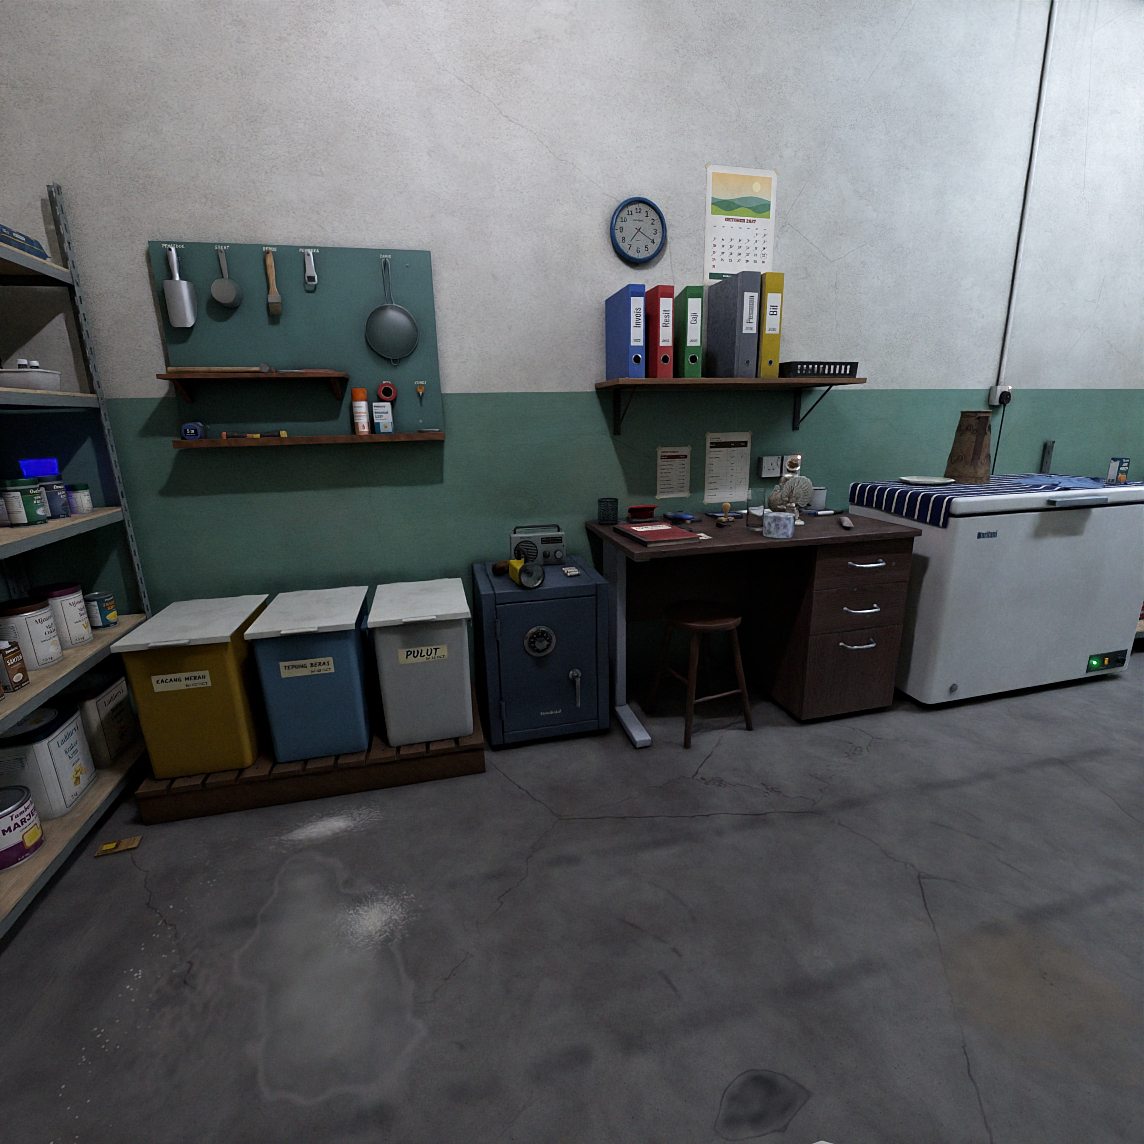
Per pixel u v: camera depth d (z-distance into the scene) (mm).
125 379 1841
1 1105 974
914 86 2236
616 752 2012
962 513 2013
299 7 1716
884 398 2546
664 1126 939
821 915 1335
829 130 2197
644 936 1293
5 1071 1028
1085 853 1495
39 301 1736
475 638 2351
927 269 2444
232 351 1869
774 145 2161
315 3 1723
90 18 1605
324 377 1875
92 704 1736
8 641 1493
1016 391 2714
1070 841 1539
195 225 1787
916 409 2601
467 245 1991
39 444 1826
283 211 1835
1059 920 1300
